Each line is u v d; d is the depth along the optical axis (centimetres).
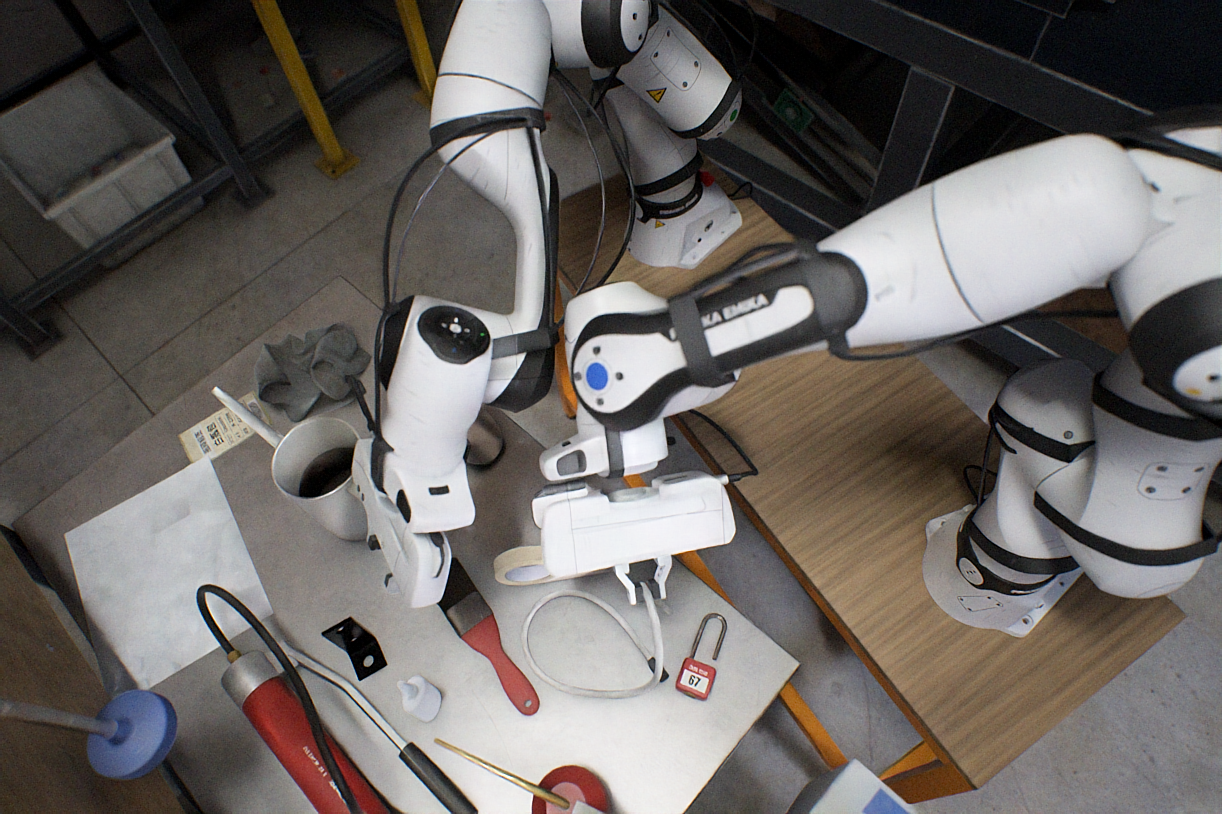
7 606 80.5
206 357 227.7
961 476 114.1
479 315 78.8
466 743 89.7
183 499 108.7
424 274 238.3
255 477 109.8
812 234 206.8
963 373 207.3
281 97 288.4
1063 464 74.9
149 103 292.3
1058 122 139.9
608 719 90.0
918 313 53.2
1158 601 103.0
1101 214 46.1
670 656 93.2
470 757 72.5
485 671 93.8
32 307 242.8
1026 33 133.5
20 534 107.7
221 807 88.0
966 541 94.9
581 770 79.3
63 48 315.2
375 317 123.2
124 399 221.9
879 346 126.7
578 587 98.4
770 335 55.2
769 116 232.1
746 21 219.9
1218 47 115.4
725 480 79.8
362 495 85.3
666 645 93.9
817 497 114.0
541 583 99.0
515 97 74.0
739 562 184.9
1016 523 85.5
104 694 83.5
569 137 265.8
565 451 74.4
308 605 99.6
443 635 96.4
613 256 140.5
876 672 103.8
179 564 103.6
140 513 108.0
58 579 103.8
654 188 124.3
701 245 139.2
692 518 78.2
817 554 109.6
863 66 226.5
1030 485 80.9
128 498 109.4
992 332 184.8
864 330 54.1
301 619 98.7
